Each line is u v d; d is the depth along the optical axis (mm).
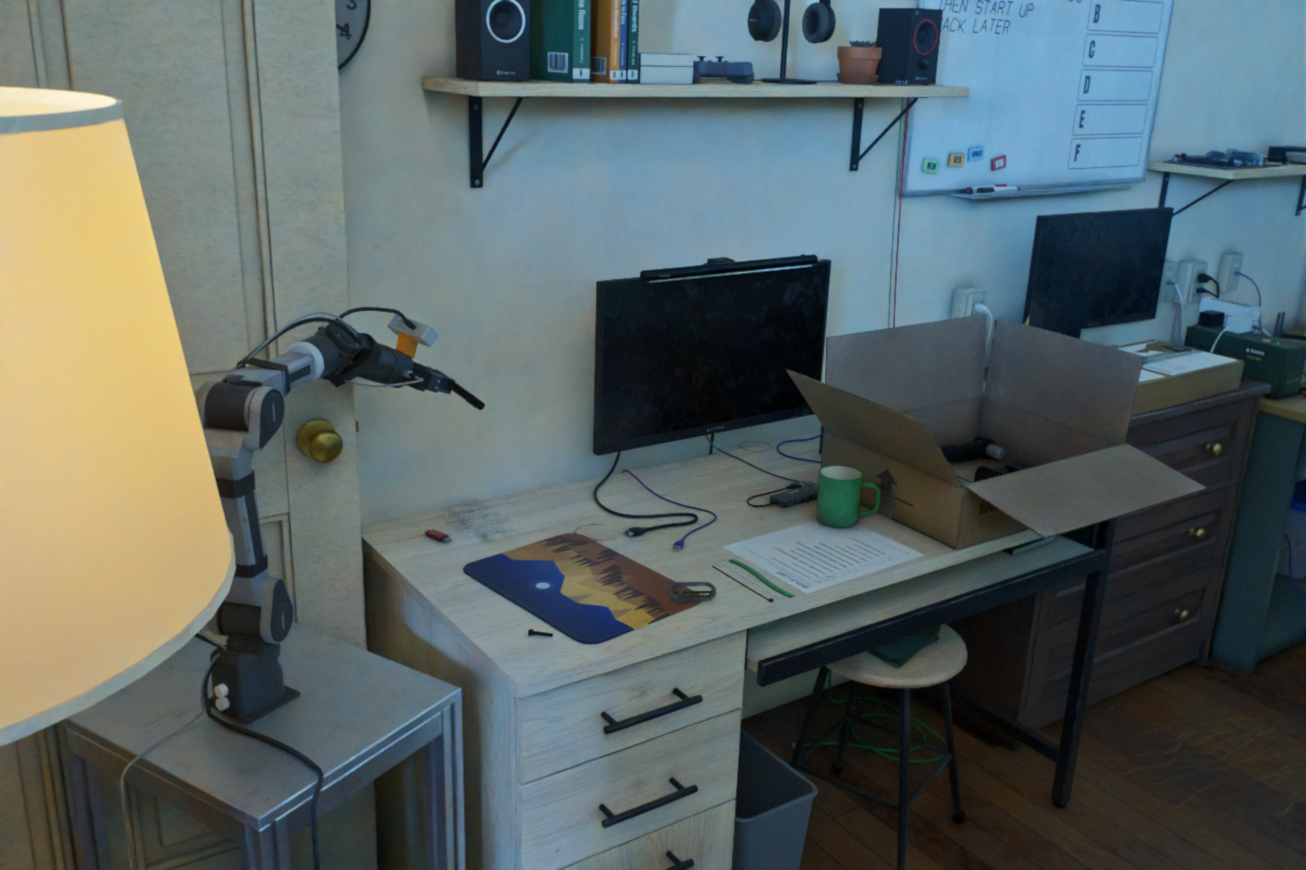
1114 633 2909
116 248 546
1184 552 2990
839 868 2380
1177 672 3181
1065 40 2874
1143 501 2068
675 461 2566
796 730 2853
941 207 2810
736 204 2463
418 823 2059
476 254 2160
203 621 598
